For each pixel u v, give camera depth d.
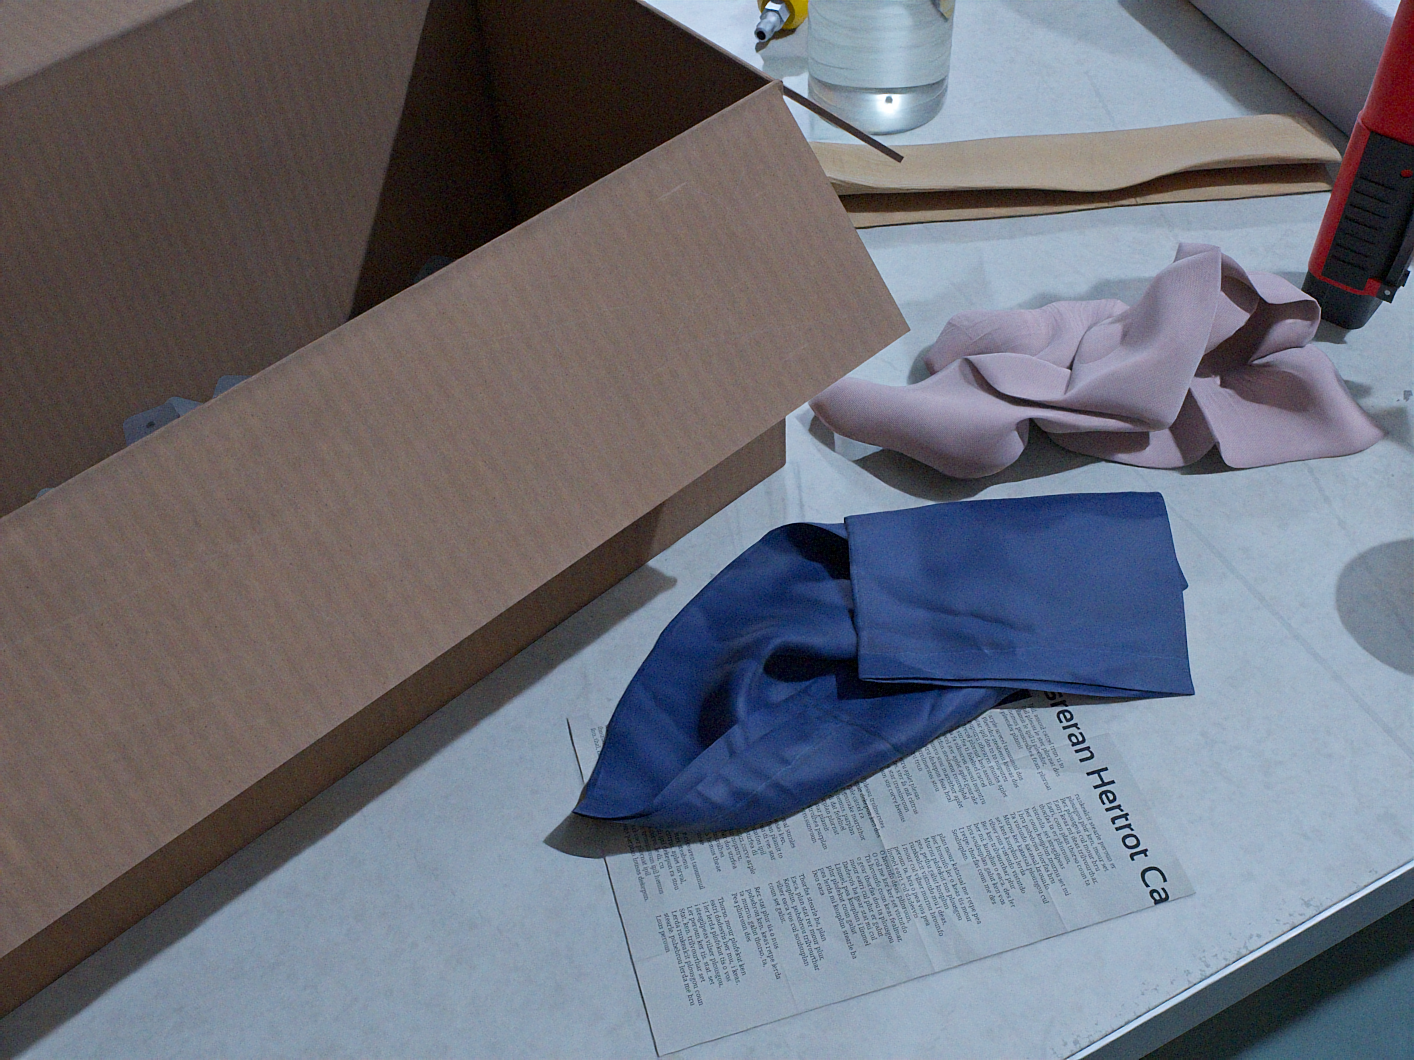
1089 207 0.928
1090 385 0.756
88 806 0.491
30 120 0.662
